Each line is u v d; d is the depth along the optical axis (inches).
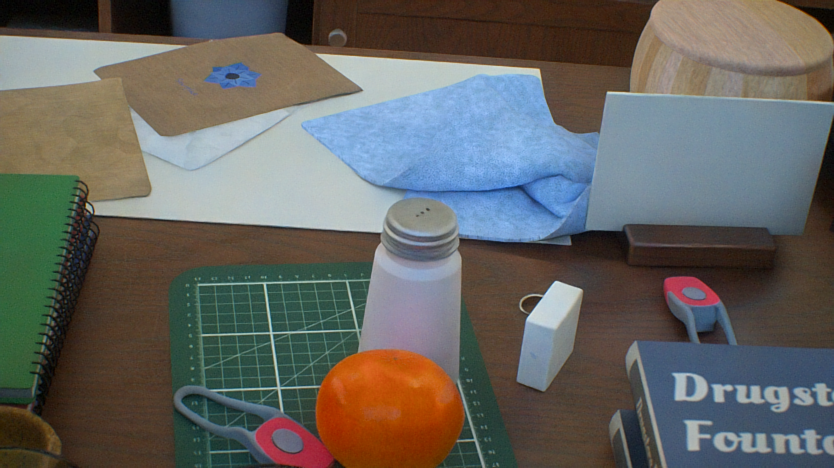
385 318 29.27
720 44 38.64
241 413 29.75
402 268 28.73
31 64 42.61
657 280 35.32
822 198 39.39
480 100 39.46
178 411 29.64
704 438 26.31
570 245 36.38
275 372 30.98
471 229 36.36
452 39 87.57
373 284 29.38
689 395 27.37
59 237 32.35
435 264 28.71
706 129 34.73
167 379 30.72
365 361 27.58
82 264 34.10
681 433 26.40
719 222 36.29
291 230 36.03
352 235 36.04
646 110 34.33
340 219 36.51
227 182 37.64
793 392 27.66
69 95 40.97
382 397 26.83
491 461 29.05
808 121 34.78
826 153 41.67
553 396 31.19
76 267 32.48
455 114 39.40
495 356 32.26
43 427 26.65
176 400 29.64
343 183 38.02
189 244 35.16
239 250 35.10
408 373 27.30
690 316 33.06
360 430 26.83
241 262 34.67
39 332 29.30
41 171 37.35
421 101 42.09
